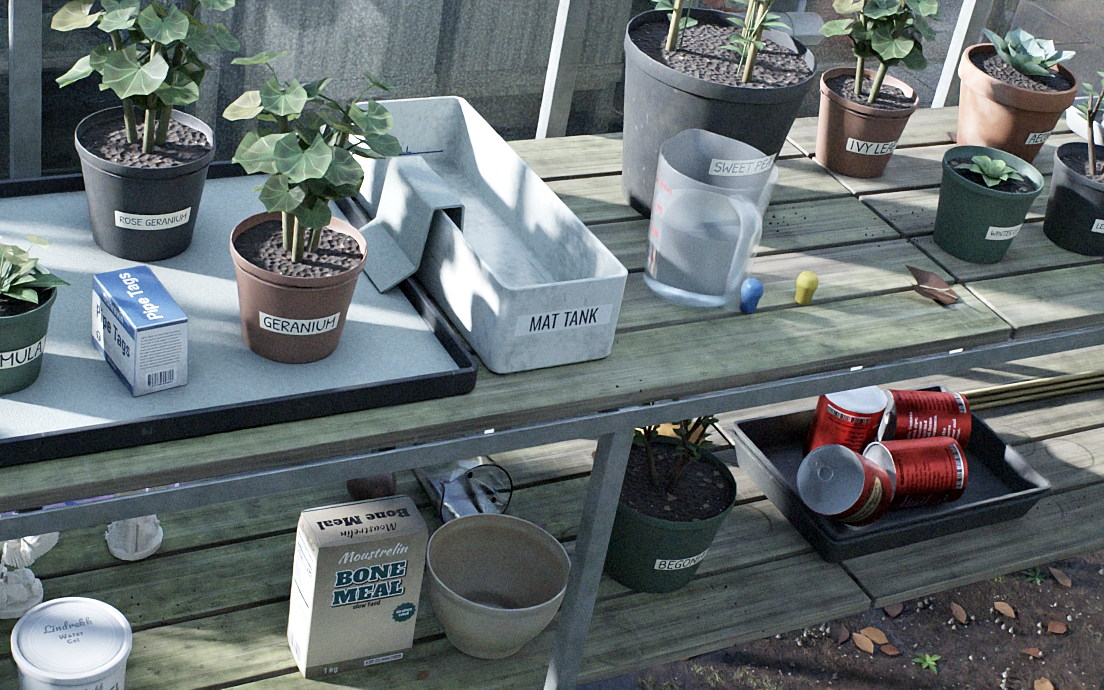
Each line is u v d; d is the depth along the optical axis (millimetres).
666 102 1752
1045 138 2112
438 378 1480
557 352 1559
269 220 1505
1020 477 2270
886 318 1755
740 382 1626
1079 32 5094
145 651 1785
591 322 1558
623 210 1859
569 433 1545
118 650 1631
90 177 1538
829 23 1991
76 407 1379
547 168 1914
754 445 2190
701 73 1765
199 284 1567
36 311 1338
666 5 1781
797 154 2061
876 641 2549
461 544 1911
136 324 1370
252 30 3276
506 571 1933
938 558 2157
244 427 1408
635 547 1957
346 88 3440
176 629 1821
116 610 1674
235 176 1753
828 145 2024
